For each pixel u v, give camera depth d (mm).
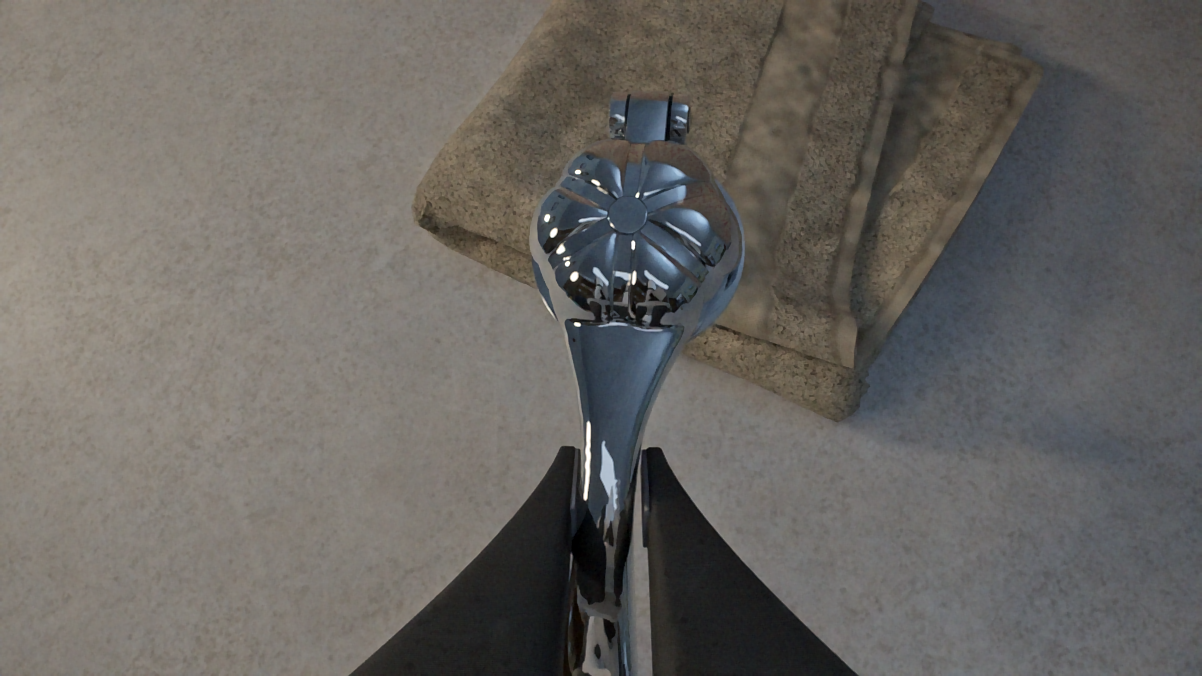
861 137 306
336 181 349
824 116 308
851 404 267
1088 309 296
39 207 356
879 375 291
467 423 295
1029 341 292
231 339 318
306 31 392
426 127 358
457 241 314
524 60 325
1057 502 266
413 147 354
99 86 387
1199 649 243
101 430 304
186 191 353
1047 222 314
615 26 334
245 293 327
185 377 312
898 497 271
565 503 147
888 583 259
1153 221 310
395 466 289
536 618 120
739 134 305
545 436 290
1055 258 306
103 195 356
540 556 133
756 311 261
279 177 352
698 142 305
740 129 306
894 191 302
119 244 343
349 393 303
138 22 406
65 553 284
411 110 363
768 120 307
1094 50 351
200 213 347
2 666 267
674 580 128
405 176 347
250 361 313
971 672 246
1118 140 328
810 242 289
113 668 265
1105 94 339
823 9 330
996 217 316
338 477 289
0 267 343
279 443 297
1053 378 285
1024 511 266
